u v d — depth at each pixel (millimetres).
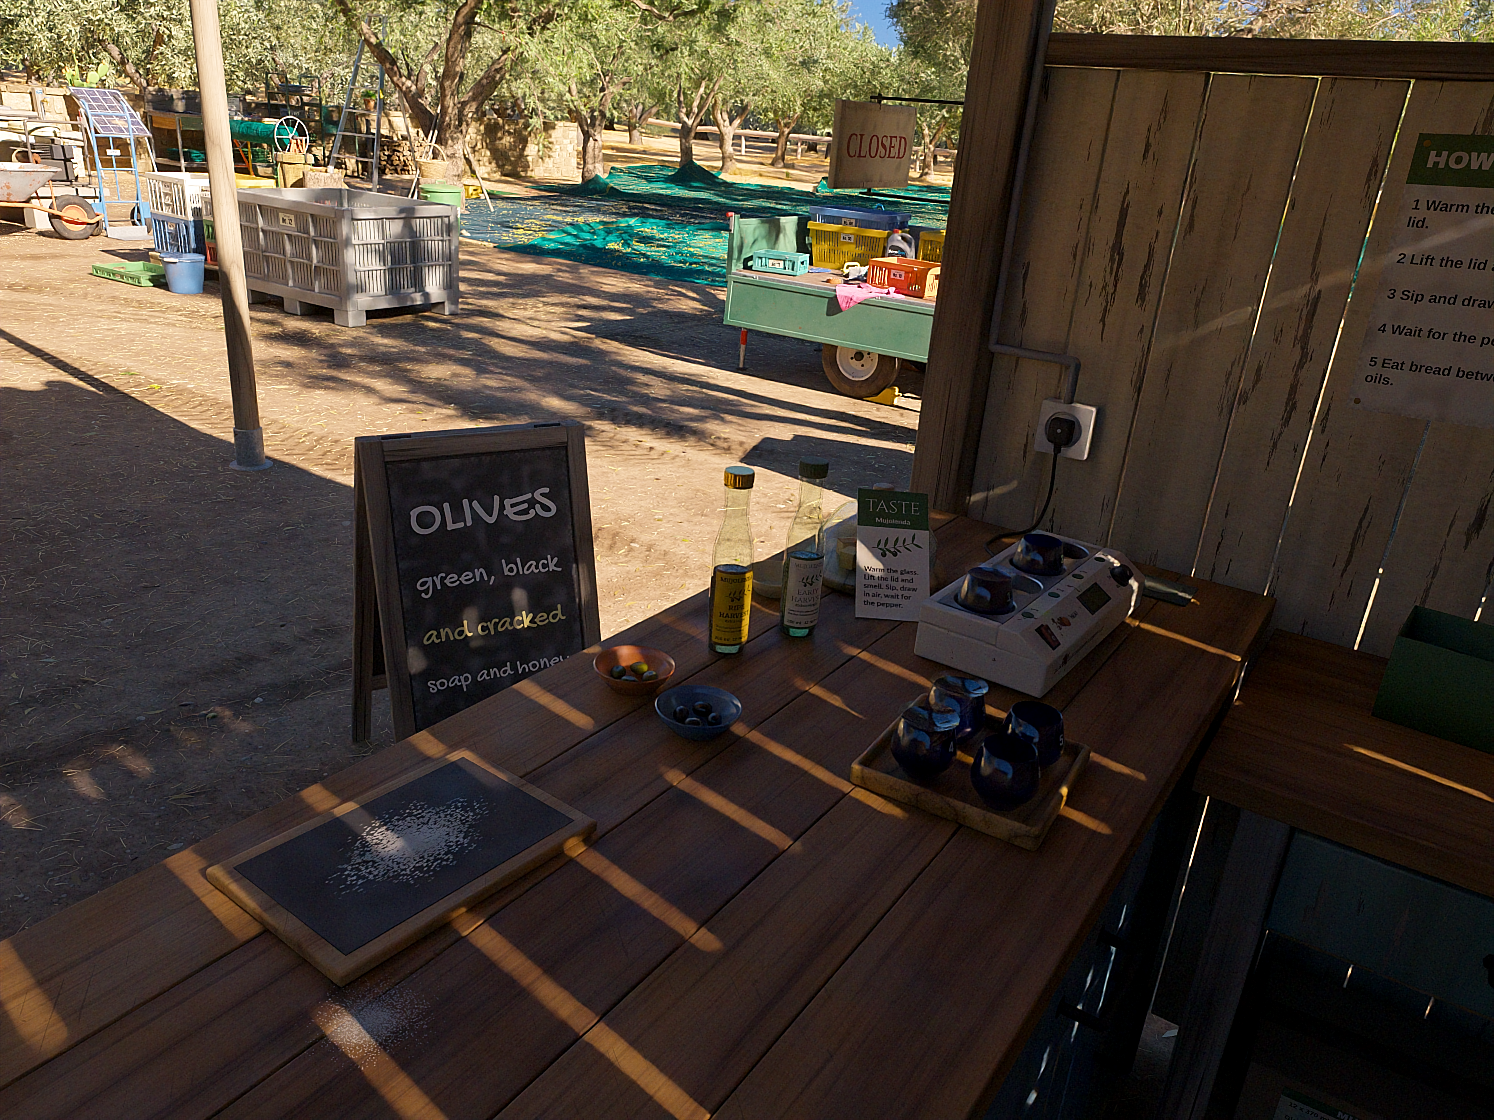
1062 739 1116
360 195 8383
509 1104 724
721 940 879
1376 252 1527
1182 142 1618
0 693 2891
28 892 2216
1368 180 1509
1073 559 1517
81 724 2781
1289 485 1667
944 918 925
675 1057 768
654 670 1273
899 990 844
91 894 2223
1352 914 1254
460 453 2407
